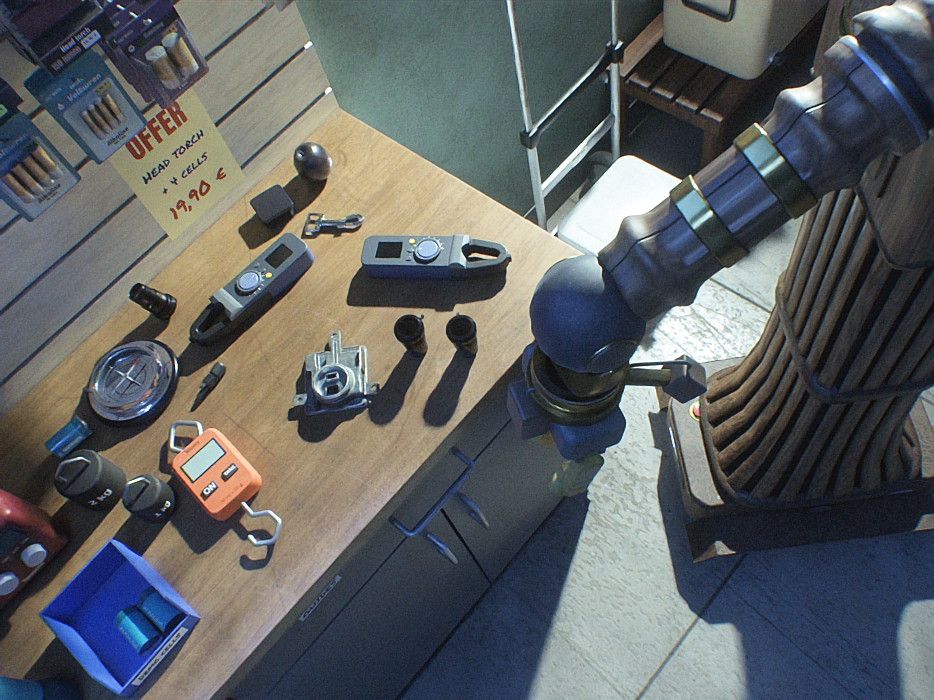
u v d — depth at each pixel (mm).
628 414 2048
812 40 2515
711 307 2148
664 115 2480
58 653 1072
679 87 2048
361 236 1310
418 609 1514
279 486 1128
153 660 1022
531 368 550
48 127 1072
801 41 2521
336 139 1421
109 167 1172
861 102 400
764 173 421
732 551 1722
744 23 1880
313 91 1386
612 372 494
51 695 990
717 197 434
